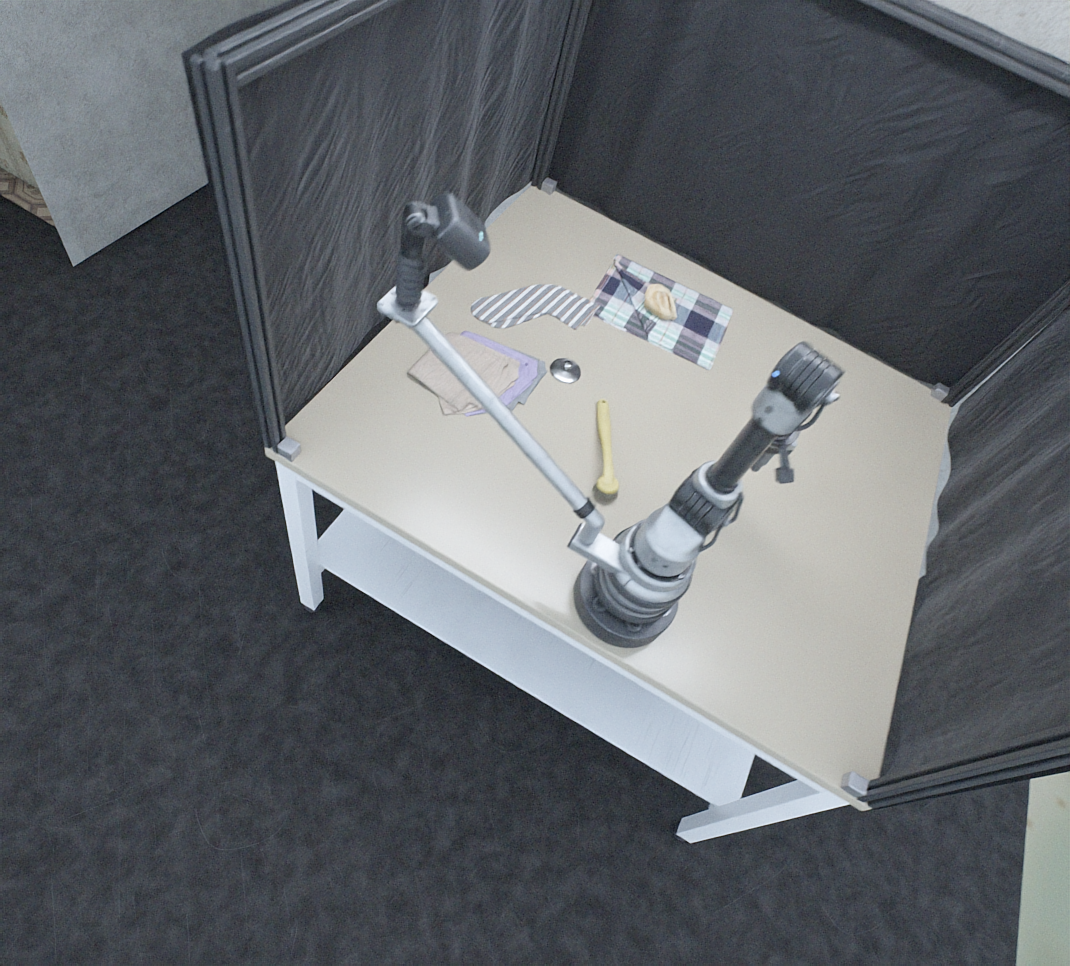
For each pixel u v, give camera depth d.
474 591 1.721
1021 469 1.261
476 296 1.537
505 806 1.704
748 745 1.178
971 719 1.034
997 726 0.960
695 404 1.498
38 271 2.272
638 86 1.533
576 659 1.681
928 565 1.384
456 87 1.203
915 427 1.605
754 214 1.606
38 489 1.885
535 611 1.178
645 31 1.446
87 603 1.755
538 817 1.706
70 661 1.676
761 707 1.161
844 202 1.496
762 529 1.358
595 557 1.062
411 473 1.263
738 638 1.221
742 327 1.666
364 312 1.354
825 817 1.847
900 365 1.697
